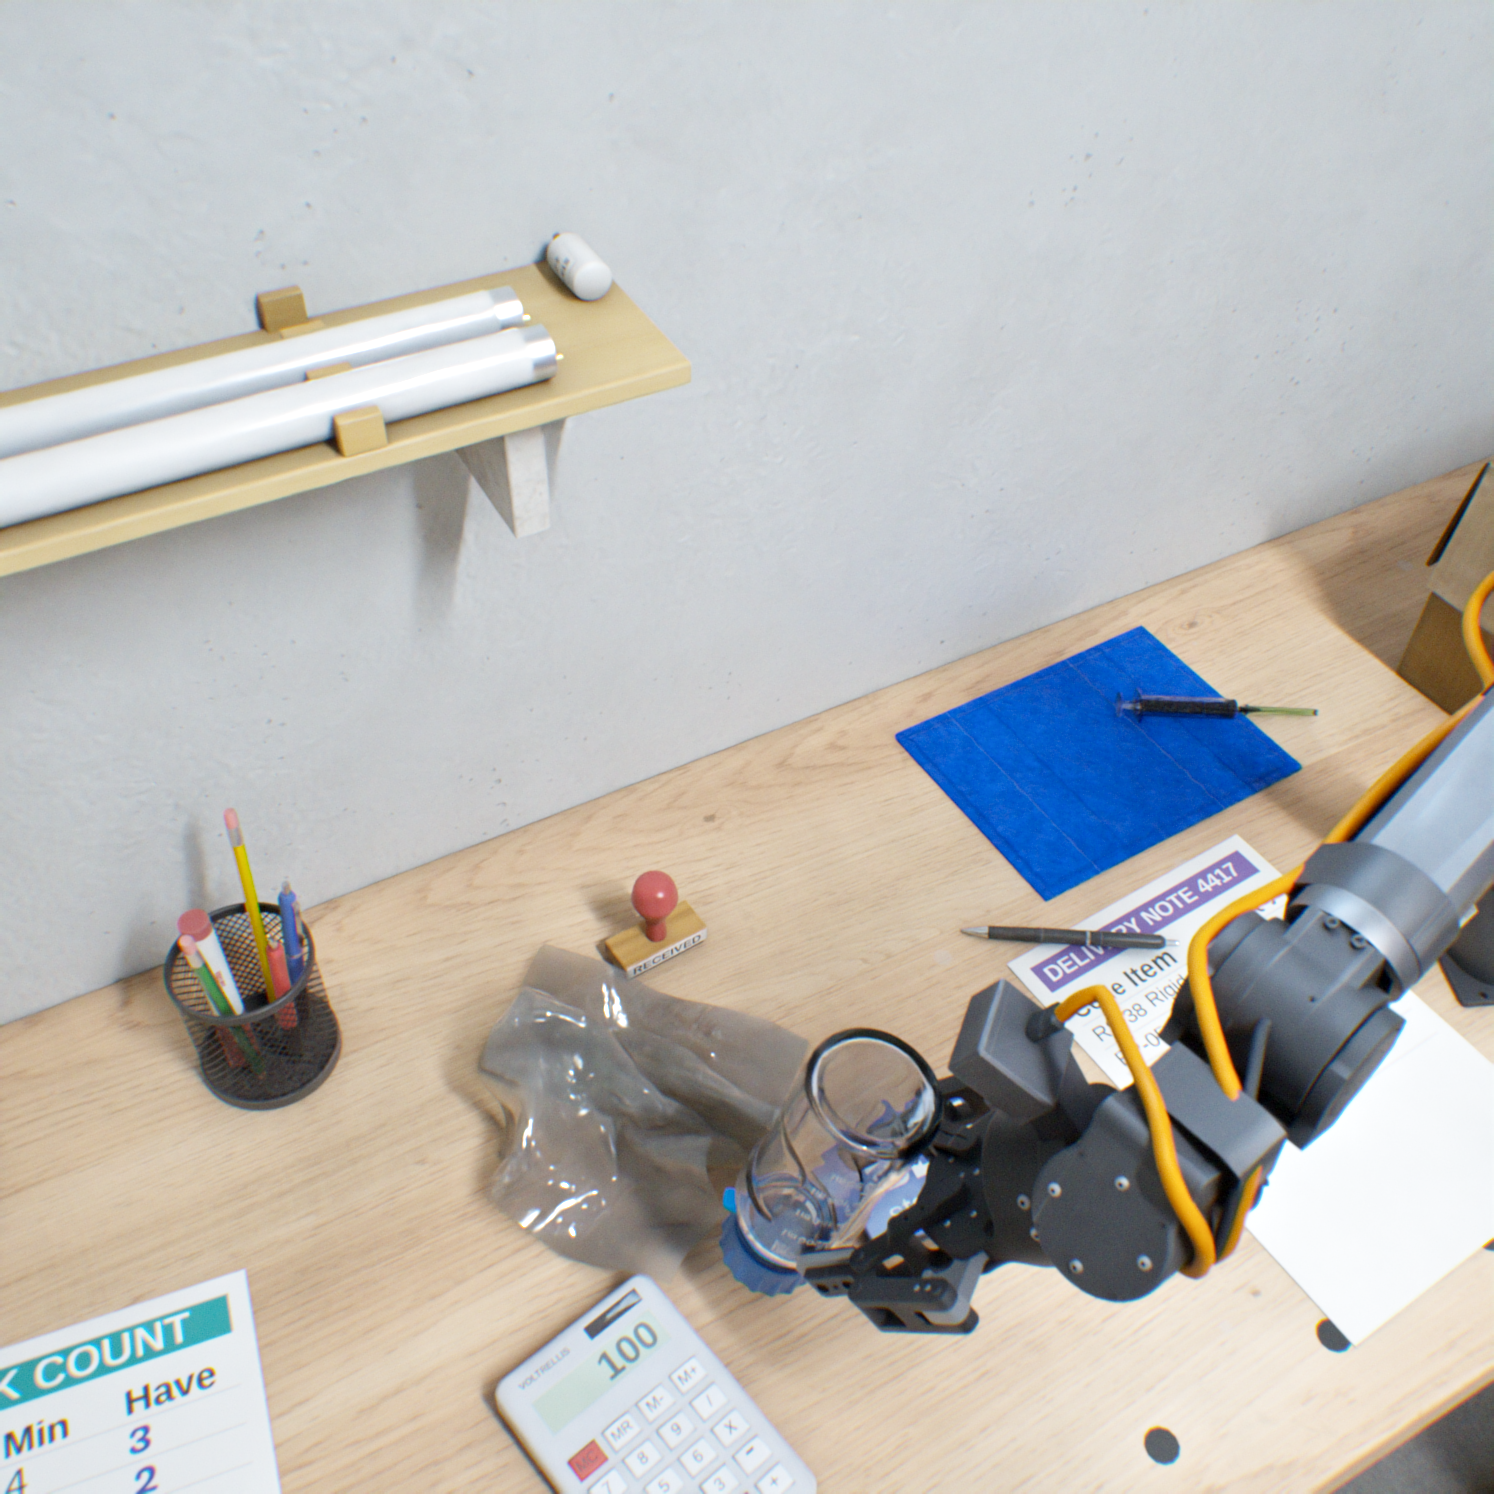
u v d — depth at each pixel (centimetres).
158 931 97.0
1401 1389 82.2
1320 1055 57.7
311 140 69.6
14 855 87.4
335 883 102.2
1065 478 113.2
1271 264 109.1
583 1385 79.2
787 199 84.8
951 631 118.5
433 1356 81.8
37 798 85.7
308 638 87.9
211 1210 87.1
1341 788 112.5
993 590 117.7
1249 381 116.8
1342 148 104.9
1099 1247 58.1
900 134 85.7
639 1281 83.0
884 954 100.9
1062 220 96.2
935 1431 79.9
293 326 74.1
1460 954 100.5
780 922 102.5
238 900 98.7
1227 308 109.9
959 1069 63.3
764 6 76.5
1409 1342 84.0
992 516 111.8
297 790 95.1
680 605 101.5
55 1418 78.9
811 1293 84.9
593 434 88.6
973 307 97.2
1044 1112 63.1
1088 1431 80.2
